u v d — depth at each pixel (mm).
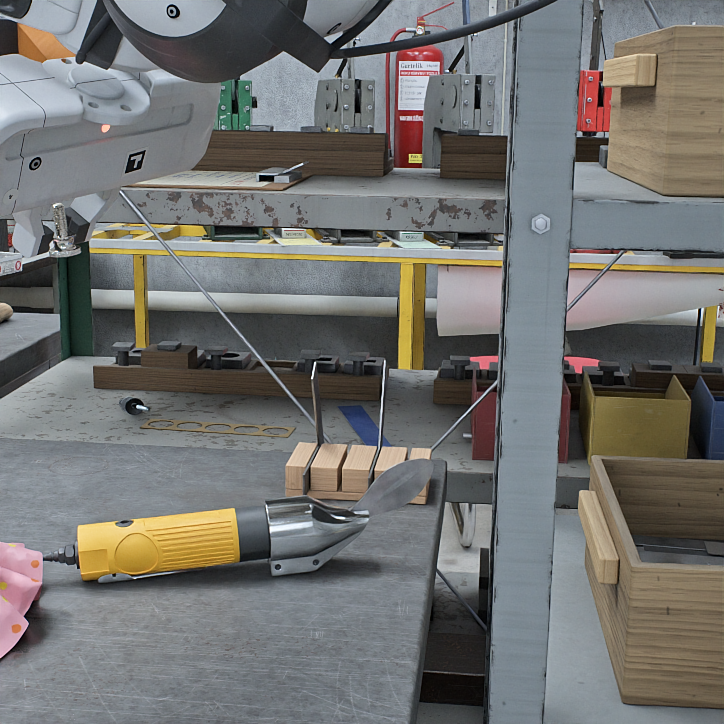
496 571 731
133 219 1172
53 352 1702
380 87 4241
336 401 1455
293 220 1154
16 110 581
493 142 1381
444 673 1313
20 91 596
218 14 461
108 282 4523
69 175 654
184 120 713
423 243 3526
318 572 862
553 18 653
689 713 769
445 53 4188
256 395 1477
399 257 3416
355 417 1380
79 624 772
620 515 847
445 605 1577
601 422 1207
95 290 4462
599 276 1125
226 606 802
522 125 668
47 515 968
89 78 648
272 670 715
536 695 747
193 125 719
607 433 1209
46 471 1079
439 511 996
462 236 3652
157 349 1499
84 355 1681
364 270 4399
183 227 3958
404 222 1142
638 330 4333
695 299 3405
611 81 826
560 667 828
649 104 753
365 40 4210
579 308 3451
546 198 676
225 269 4459
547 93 663
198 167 1420
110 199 714
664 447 1206
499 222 1132
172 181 1228
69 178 655
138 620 779
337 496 1014
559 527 1097
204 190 1165
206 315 4508
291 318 4473
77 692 685
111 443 1167
